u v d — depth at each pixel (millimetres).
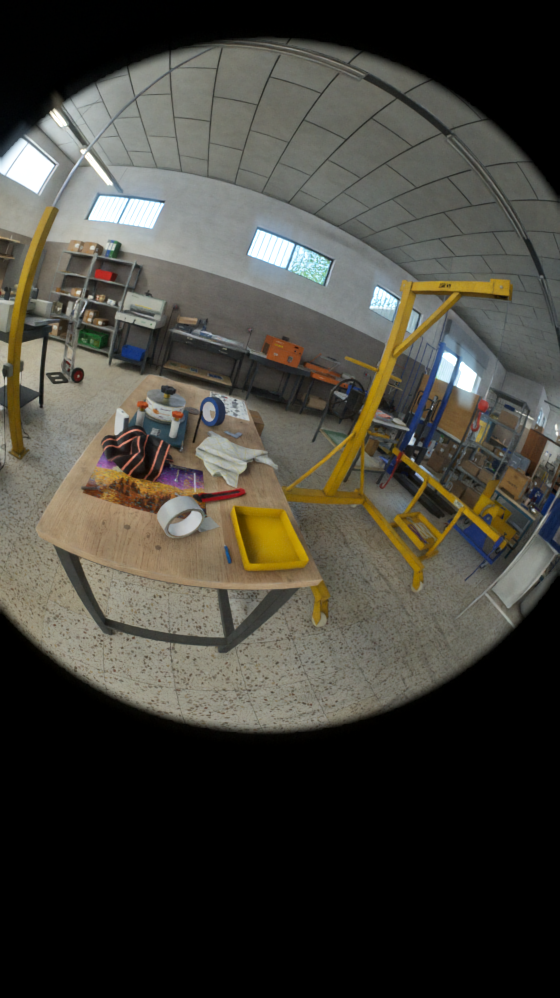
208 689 345
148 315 3767
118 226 3655
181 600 839
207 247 4238
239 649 636
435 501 2600
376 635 757
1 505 647
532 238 1274
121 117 1433
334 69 484
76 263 3635
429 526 1792
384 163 2026
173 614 735
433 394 3577
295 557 468
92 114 1034
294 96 1230
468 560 1422
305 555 454
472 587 1017
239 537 465
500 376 7542
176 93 1156
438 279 4647
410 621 828
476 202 1644
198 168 3396
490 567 1226
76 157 2268
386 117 1130
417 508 2424
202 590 950
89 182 3035
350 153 2094
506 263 2304
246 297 4687
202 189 3814
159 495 525
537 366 4656
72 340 3700
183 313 4514
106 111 1118
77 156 2242
